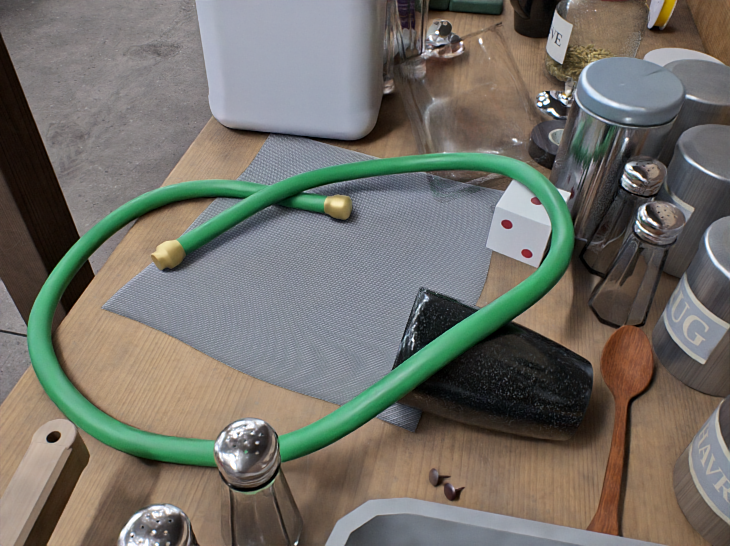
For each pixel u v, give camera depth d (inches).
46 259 46.35
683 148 20.01
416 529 14.07
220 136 27.37
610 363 18.90
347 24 23.05
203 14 23.75
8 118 40.06
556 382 15.56
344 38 23.43
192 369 18.59
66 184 79.32
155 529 10.96
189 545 10.98
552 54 30.74
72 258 21.25
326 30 23.31
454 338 14.88
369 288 21.11
